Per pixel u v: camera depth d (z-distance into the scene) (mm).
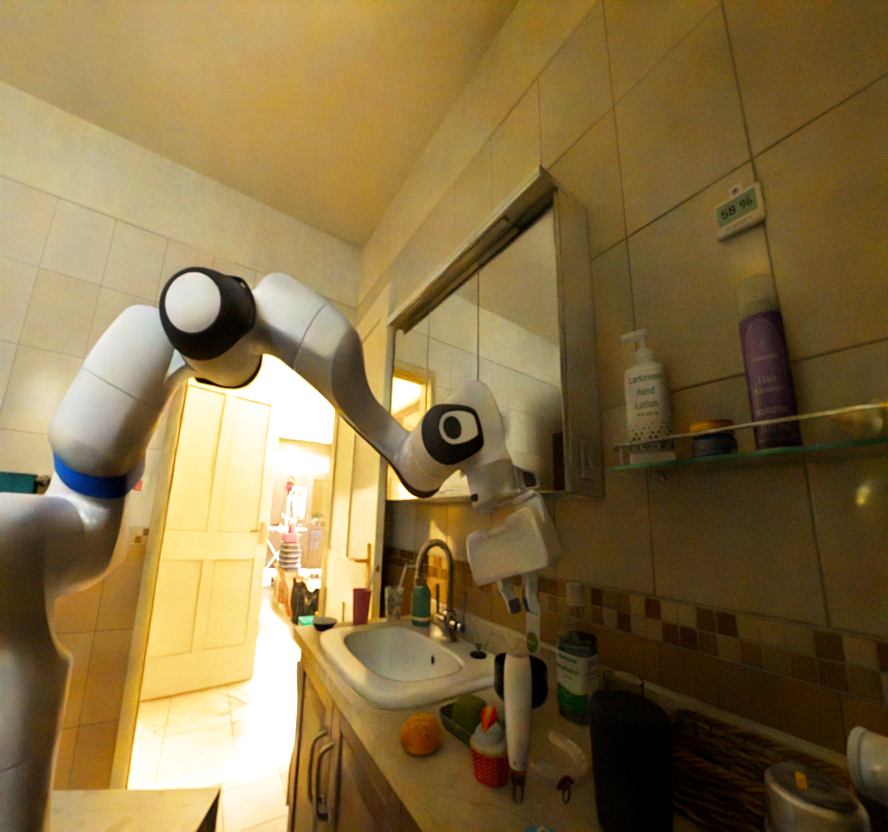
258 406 3368
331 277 2625
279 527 7441
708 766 447
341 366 552
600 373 878
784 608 542
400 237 2146
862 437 441
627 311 835
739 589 593
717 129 709
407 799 518
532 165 1190
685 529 676
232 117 1872
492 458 594
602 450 844
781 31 633
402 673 1147
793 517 547
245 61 1628
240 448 3218
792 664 526
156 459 1884
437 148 1863
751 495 596
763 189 631
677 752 477
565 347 818
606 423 848
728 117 694
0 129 1698
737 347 639
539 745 627
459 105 1712
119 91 1759
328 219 2524
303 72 1665
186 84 1725
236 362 528
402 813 566
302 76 1681
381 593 1750
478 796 501
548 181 885
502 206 969
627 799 390
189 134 1965
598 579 814
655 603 704
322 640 1025
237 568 3084
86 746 1581
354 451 1992
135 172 2007
